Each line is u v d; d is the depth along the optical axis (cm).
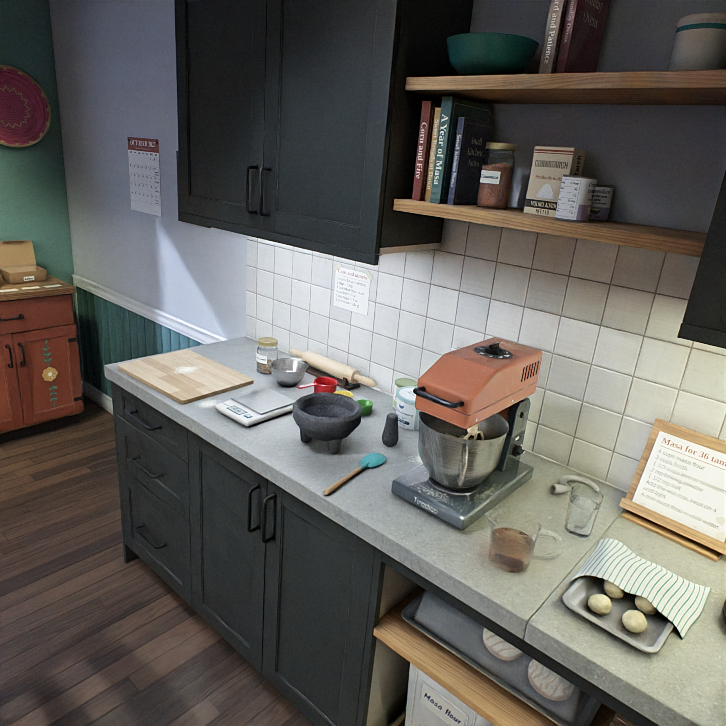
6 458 312.4
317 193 167.9
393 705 169.3
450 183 150.7
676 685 97.4
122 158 300.0
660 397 145.9
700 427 141.1
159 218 288.1
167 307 300.9
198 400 189.5
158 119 270.6
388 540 129.5
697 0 124.7
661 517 138.5
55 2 312.9
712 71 103.7
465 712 140.8
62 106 332.8
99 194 325.0
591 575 117.0
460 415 126.1
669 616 109.0
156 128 273.3
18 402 320.8
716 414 138.1
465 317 179.5
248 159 185.1
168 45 253.6
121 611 218.3
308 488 145.3
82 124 321.2
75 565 239.5
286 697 177.8
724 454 133.9
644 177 138.8
